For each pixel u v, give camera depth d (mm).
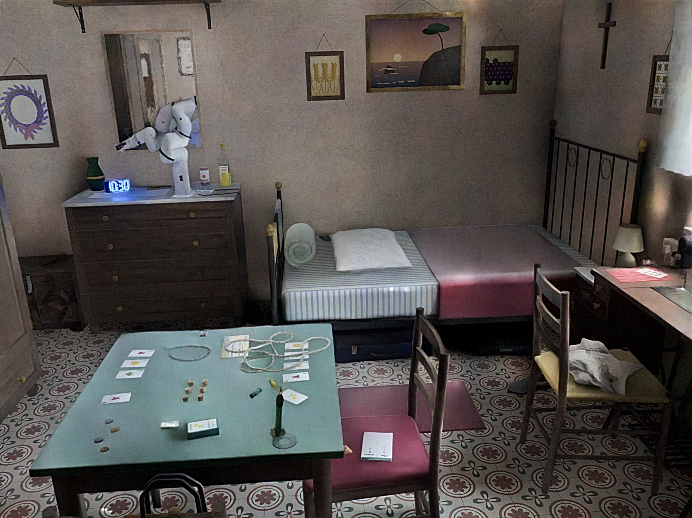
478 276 3309
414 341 2103
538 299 2483
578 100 3853
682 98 2552
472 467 2612
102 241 3828
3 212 2984
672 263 2714
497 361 3517
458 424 2913
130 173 4203
